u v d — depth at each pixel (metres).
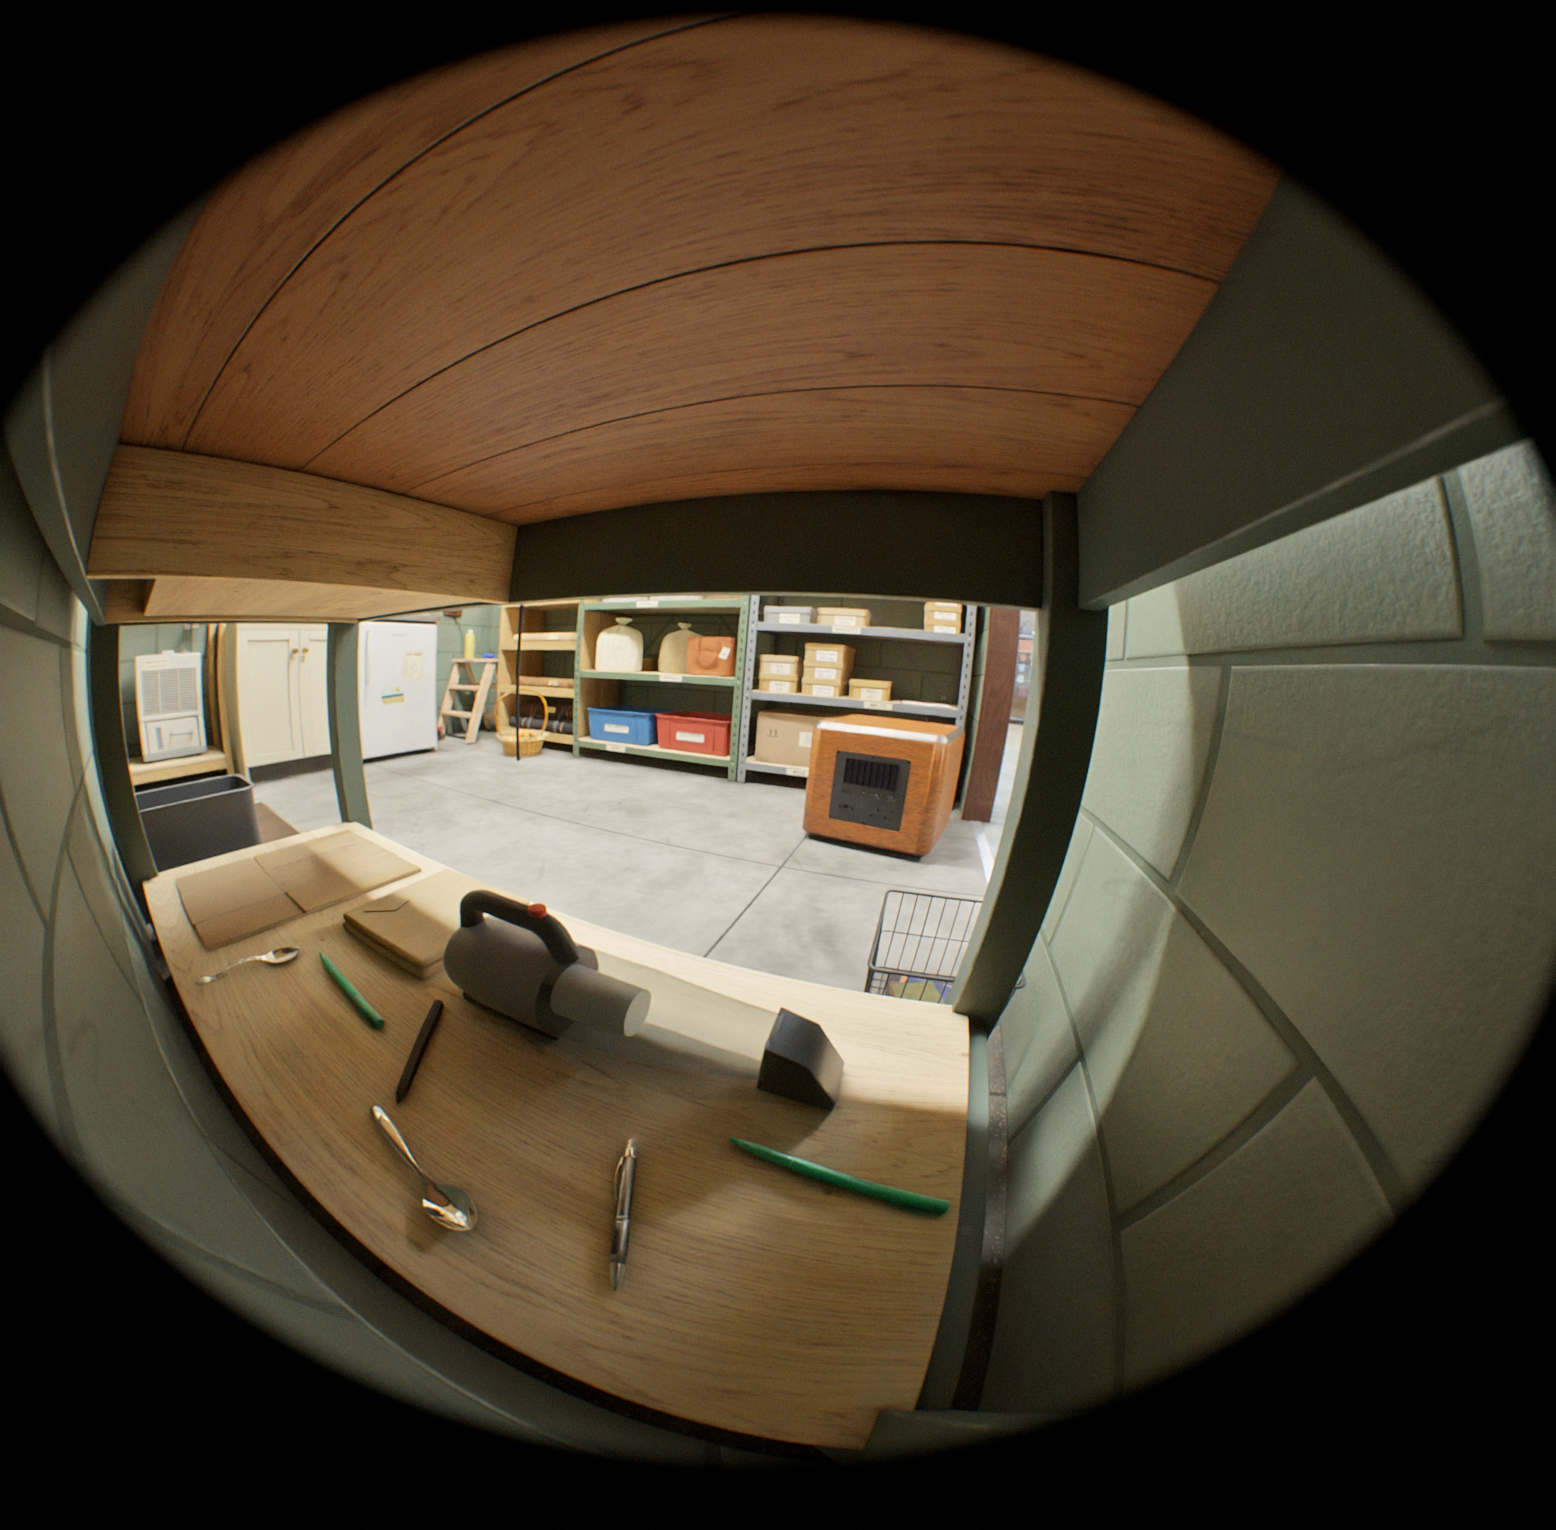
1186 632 0.318
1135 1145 0.174
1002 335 0.142
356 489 0.309
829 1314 0.098
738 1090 0.313
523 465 0.336
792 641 2.547
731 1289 0.119
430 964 0.402
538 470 0.351
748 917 1.017
